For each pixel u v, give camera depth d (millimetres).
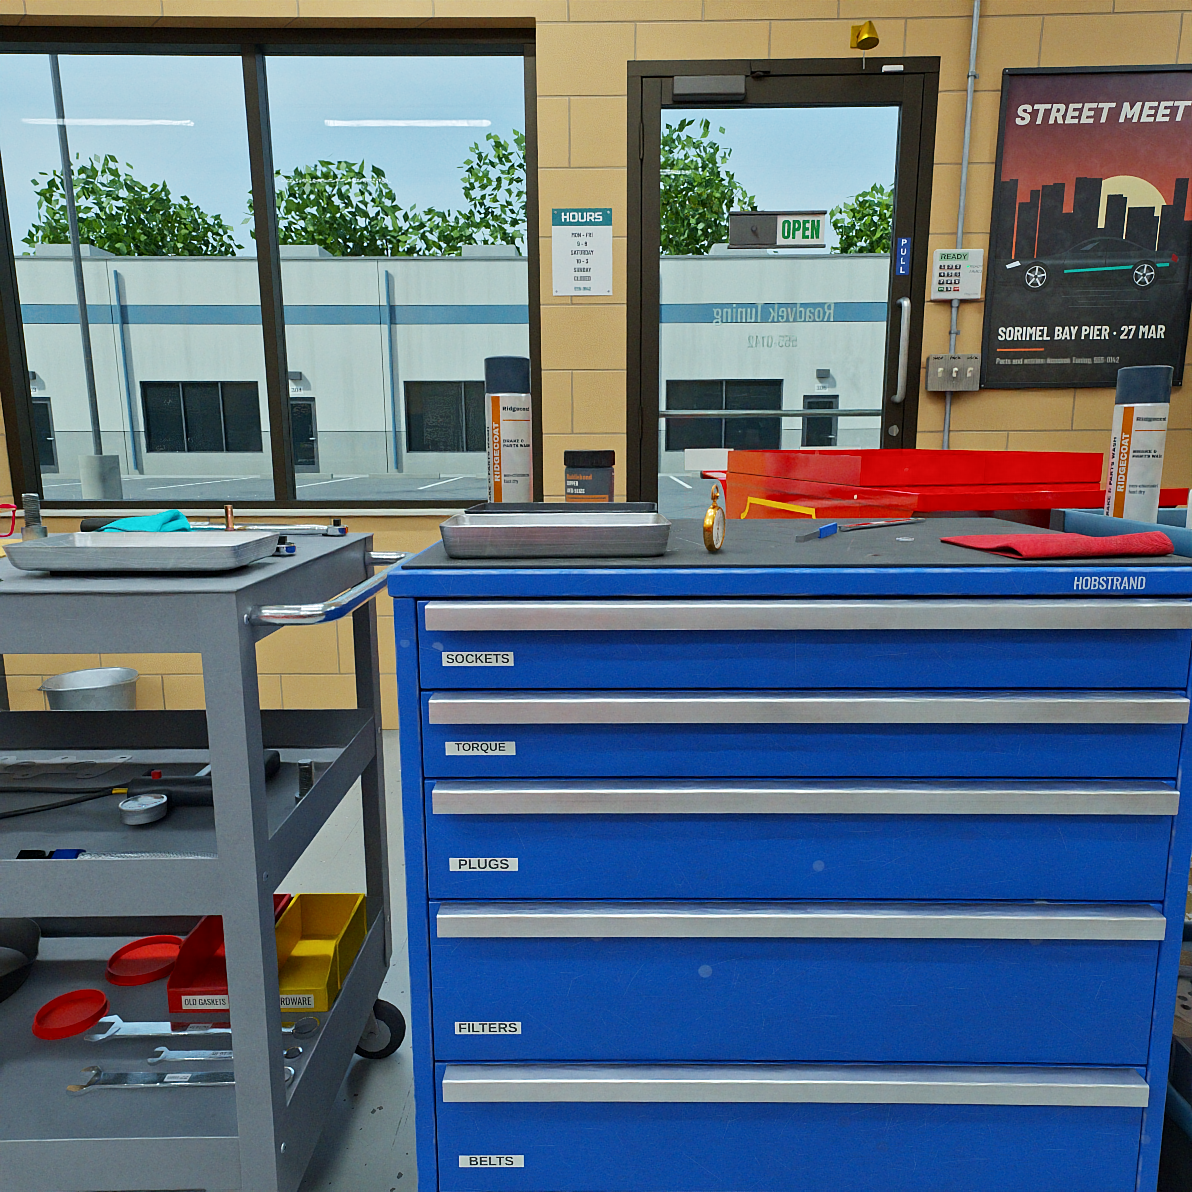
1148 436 1213
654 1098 909
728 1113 941
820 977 913
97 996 1274
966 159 2685
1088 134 2687
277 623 880
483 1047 929
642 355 2810
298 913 1407
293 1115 1007
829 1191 956
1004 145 2694
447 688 876
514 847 891
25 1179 956
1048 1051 926
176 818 1126
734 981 915
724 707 837
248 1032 923
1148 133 2686
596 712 838
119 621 850
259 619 877
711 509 921
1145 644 850
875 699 836
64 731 1387
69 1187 958
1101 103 2673
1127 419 1223
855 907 889
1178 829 883
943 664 855
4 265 2875
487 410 1221
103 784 1239
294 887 1976
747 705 836
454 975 915
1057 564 845
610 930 877
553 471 2875
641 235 2765
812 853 890
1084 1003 916
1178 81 2662
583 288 2773
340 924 1422
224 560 893
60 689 2652
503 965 913
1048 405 2830
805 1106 939
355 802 2432
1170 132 2686
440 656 857
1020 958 908
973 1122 941
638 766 875
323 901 1415
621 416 2843
